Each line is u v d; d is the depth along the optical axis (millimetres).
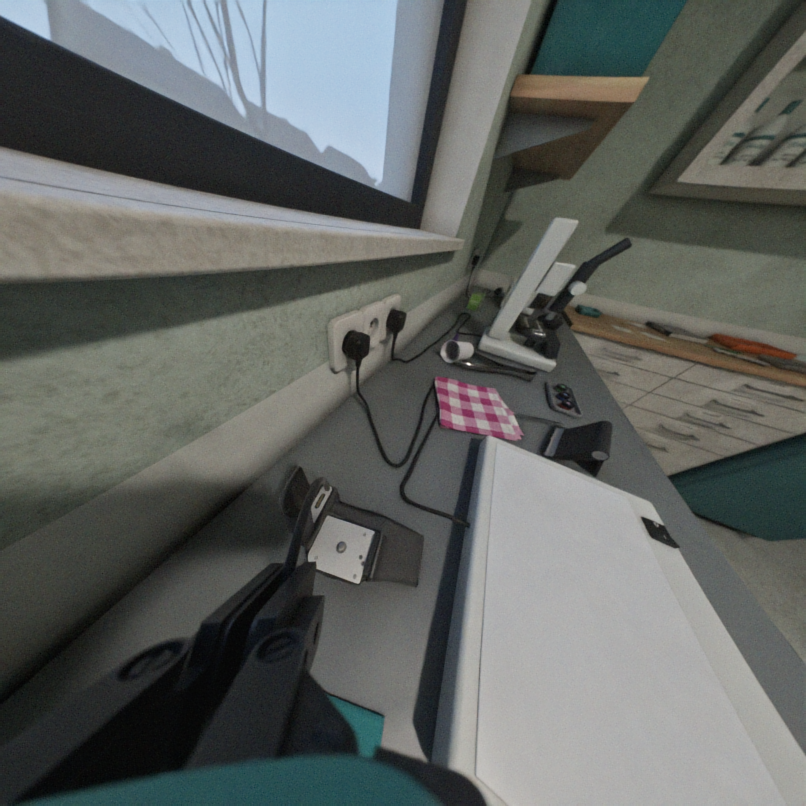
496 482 261
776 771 149
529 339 632
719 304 1136
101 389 115
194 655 54
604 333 990
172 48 171
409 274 412
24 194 70
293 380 244
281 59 225
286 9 217
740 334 1173
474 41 417
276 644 53
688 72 854
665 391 1053
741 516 1216
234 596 67
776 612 1062
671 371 999
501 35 404
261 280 162
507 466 283
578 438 353
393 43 328
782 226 959
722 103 837
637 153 974
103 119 145
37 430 105
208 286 135
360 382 432
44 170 103
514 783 125
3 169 85
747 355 1028
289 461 271
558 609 181
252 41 204
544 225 1195
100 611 173
